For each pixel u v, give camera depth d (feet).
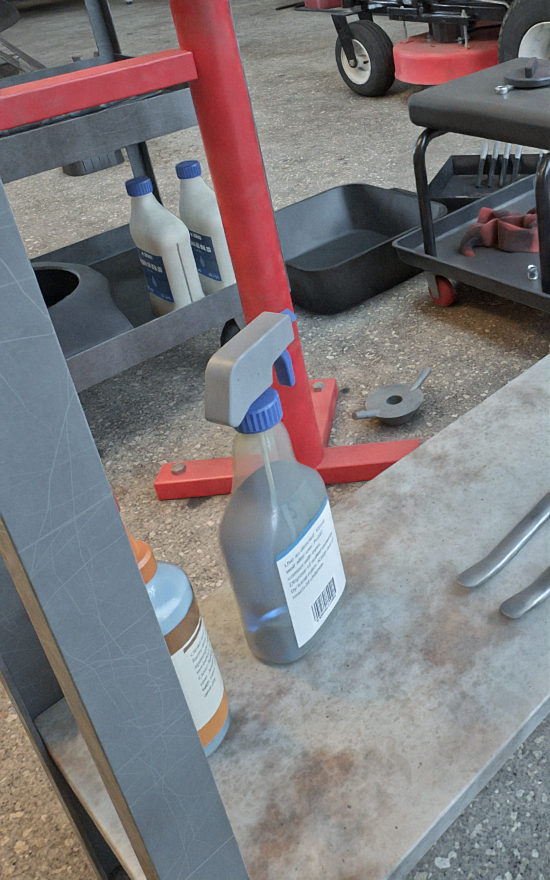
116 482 3.896
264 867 1.684
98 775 1.895
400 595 2.284
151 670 1.099
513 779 2.465
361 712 1.976
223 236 4.367
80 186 8.008
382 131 8.726
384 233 6.167
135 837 1.197
